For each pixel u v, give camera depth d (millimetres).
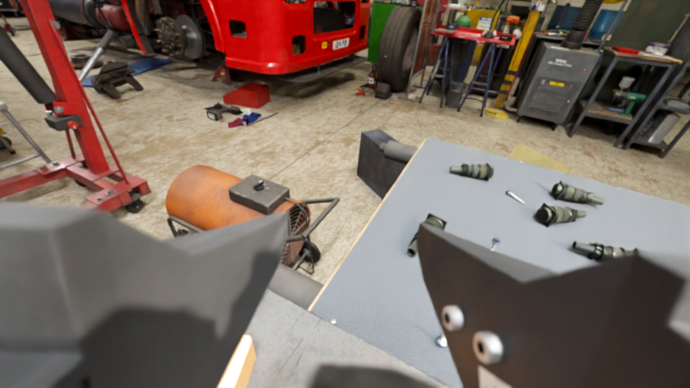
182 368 55
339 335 271
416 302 392
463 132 3022
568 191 604
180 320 53
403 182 635
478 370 67
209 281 61
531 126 3326
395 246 475
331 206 1073
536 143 2933
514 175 699
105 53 4528
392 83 3714
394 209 554
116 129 2479
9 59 1186
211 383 66
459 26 3524
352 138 2695
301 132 2716
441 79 3948
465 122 3267
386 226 513
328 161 2312
